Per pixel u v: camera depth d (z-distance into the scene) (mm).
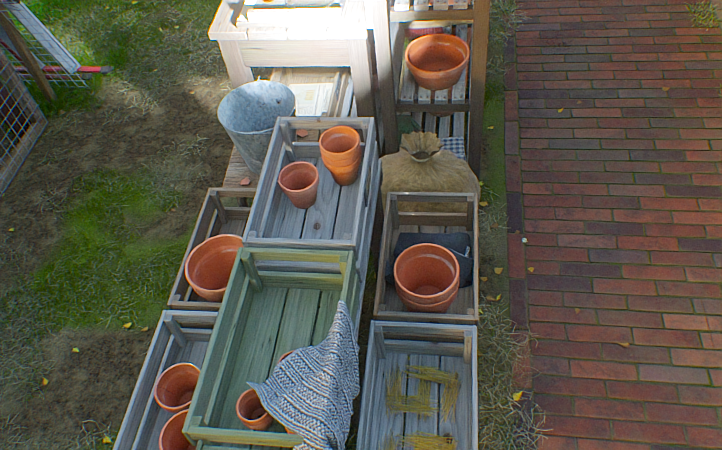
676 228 2363
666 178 2520
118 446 1557
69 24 3671
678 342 2079
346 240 1501
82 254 2573
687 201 2437
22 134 3064
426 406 1650
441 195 1960
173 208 2680
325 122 1789
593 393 1999
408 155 2164
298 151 1889
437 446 1593
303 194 1700
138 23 3629
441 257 1791
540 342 2128
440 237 2035
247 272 1541
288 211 1775
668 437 1893
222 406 1422
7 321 2400
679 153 2595
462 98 2203
